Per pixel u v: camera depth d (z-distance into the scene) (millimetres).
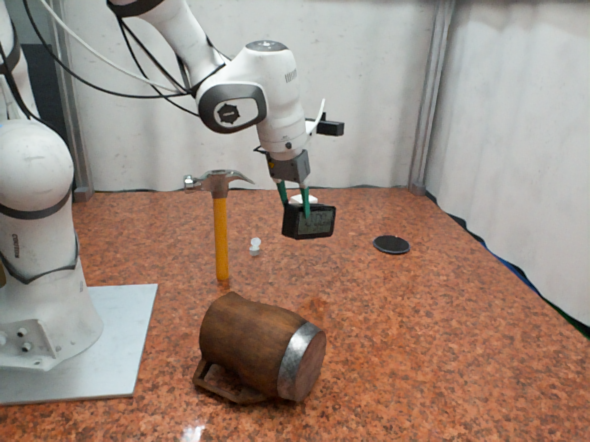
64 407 618
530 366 739
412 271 1016
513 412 647
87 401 630
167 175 1386
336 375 704
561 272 892
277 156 780
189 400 643
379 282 966
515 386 695
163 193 1390
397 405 652
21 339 667
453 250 1121
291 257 1051
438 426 619
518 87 1020
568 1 851
